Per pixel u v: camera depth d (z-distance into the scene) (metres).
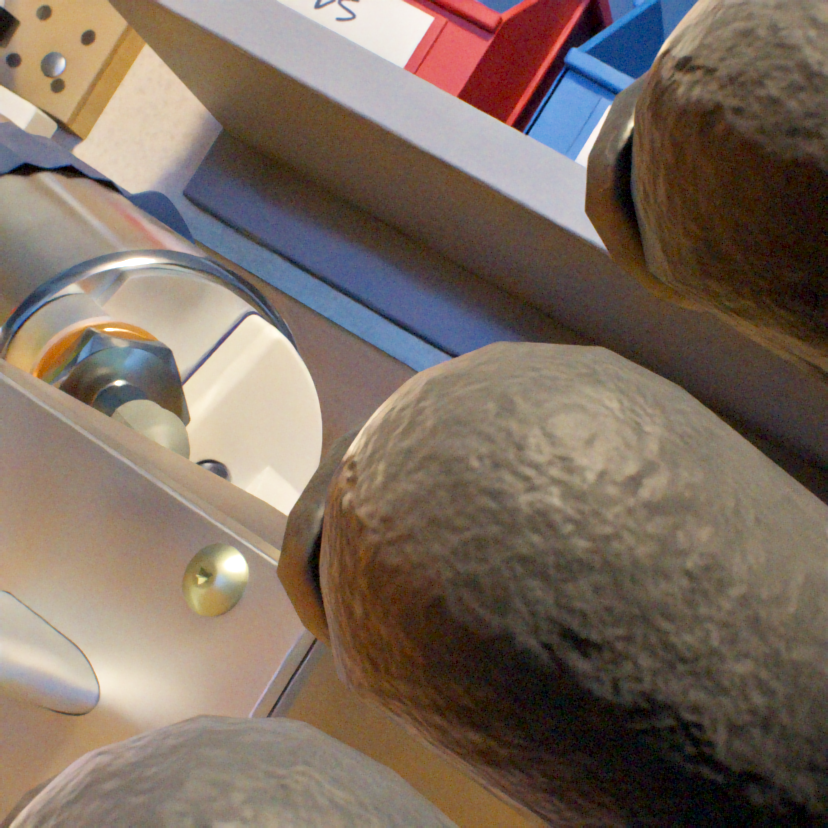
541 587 0.055
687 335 0.590
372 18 0.581
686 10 0.746
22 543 0.125
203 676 0.114
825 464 0.676
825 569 0.058
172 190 0.796
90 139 0.809
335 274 0.758
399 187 0.648
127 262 0.242
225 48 0.589
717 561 0.056
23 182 0.291
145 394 0.227
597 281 0.593
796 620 0.057
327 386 0.730
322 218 0.764
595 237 0.539
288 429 0.245
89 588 0.121
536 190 0.546
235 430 0.242
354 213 0.761
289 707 0.114
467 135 0.553
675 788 0.056
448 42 0.577
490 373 0.058
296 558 0.064
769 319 0.064
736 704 0.056
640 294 0.570
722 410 0.699
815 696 0.057
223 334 0.248
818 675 0.057
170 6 0.582
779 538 0.058
